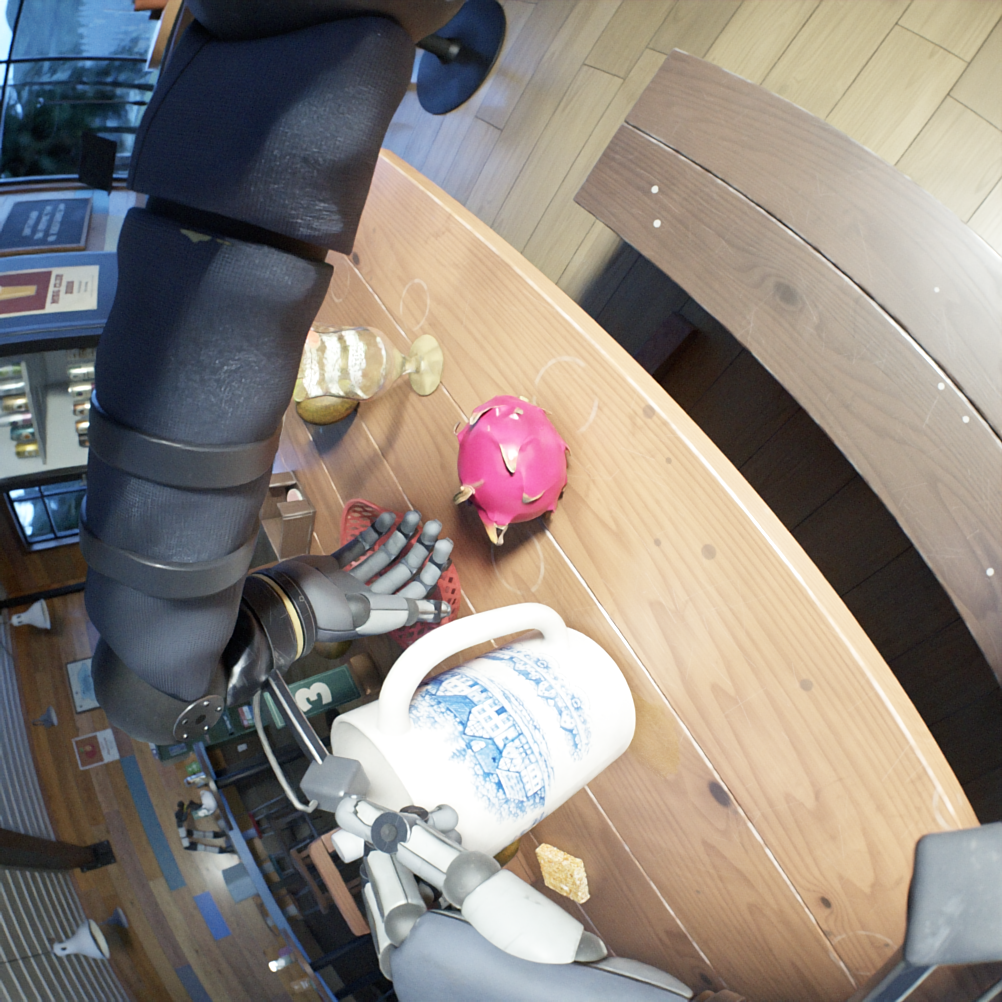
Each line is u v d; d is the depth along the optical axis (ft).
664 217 1.913
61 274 4.537
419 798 0.855
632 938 1.473
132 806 14.361
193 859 14.320
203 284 0.352
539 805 1.029
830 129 1.286
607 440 1.251
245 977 12.118
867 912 0.816
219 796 8.069
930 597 2.412
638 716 1.321
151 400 0.389
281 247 0.387
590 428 1.284
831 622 0.894
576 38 3.310
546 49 3.570
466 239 1.491
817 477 2.893
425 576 1.270
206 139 0.285
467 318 1.557
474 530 1.724
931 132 1.735
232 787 16.975
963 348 1.184
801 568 0.965
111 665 0.569
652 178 1.899
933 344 1.262
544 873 1.725
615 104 3.281
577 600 1.425
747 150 1.555
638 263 3.550
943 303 1.198
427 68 4.718
